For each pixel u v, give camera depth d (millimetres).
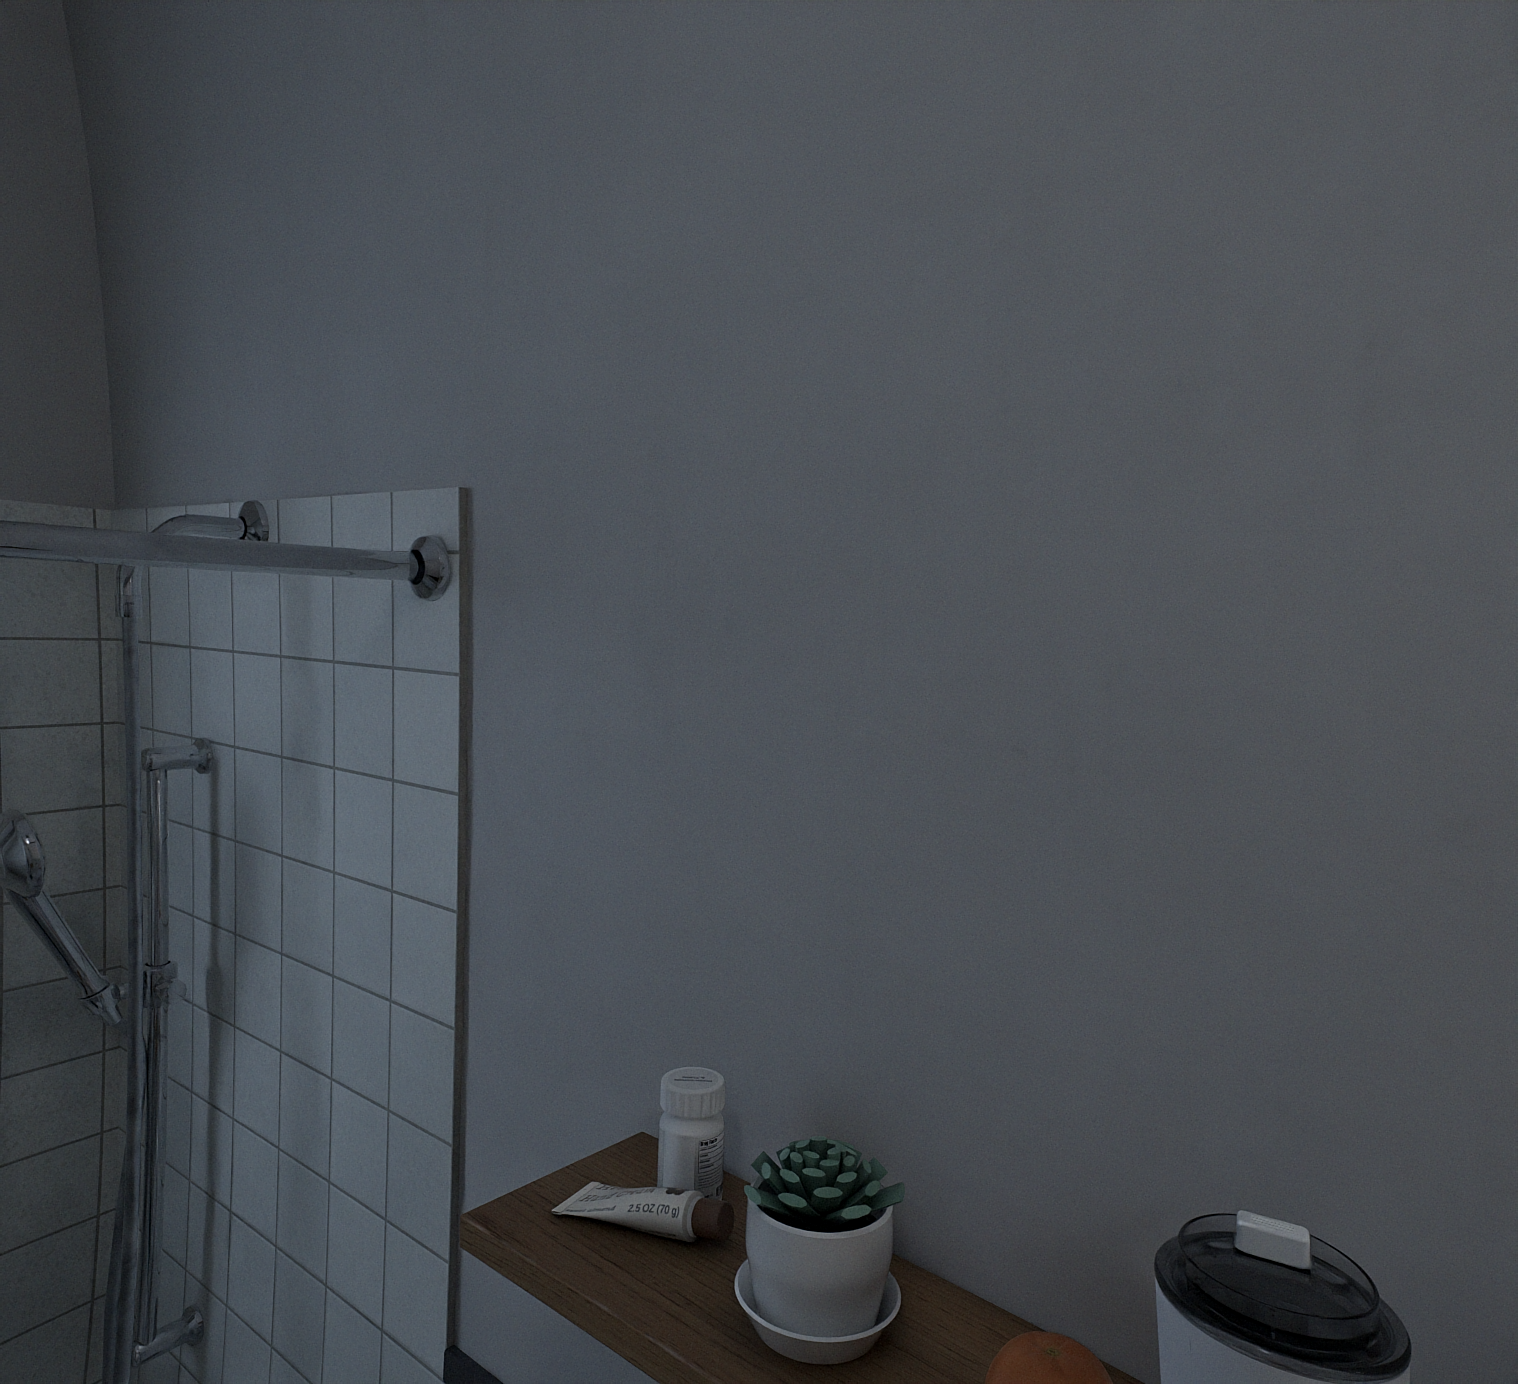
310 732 1200
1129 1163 634
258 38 1184
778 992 797
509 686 985
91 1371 1599
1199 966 602
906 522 706
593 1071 935
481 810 1021
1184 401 592
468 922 1043
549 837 959
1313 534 556
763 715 792
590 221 882
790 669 774
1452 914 528
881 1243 629
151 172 1365
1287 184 558
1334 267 546
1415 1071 542
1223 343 579
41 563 1449
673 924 864
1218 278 579
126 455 1476
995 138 655
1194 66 585
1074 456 632
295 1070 1254
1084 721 635
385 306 1075
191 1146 1432
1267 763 574
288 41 1149
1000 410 660
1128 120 606
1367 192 538
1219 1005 597
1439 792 528
